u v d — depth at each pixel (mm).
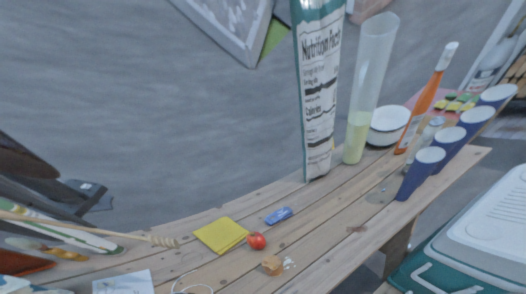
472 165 666
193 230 516
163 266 447
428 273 563
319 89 476
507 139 2085
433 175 657
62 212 209
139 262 451
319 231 526
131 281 421
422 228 1549
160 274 435
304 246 492
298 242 500
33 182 484
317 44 438
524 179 521
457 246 446
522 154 1942
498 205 483
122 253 460
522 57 2059
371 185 648
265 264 409
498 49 2132
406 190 555
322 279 432
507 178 532
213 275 436
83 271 434
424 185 633
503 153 1985
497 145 2059
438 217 1612
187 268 446
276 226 536
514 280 432
